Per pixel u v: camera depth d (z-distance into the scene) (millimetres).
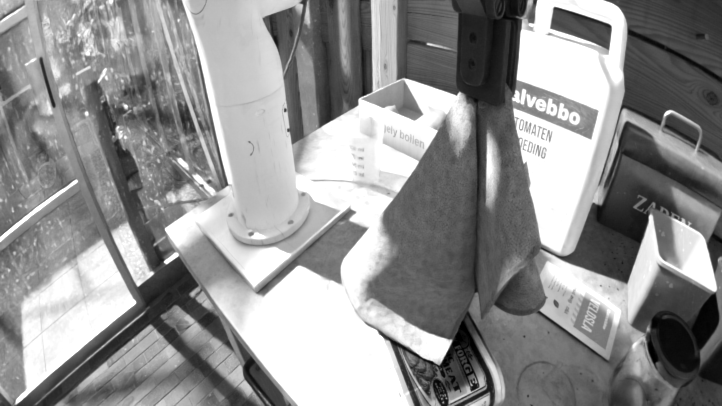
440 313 259
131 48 2893
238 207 410
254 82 326
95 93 1064
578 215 334
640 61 384
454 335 248
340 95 1043
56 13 2260
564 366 272
